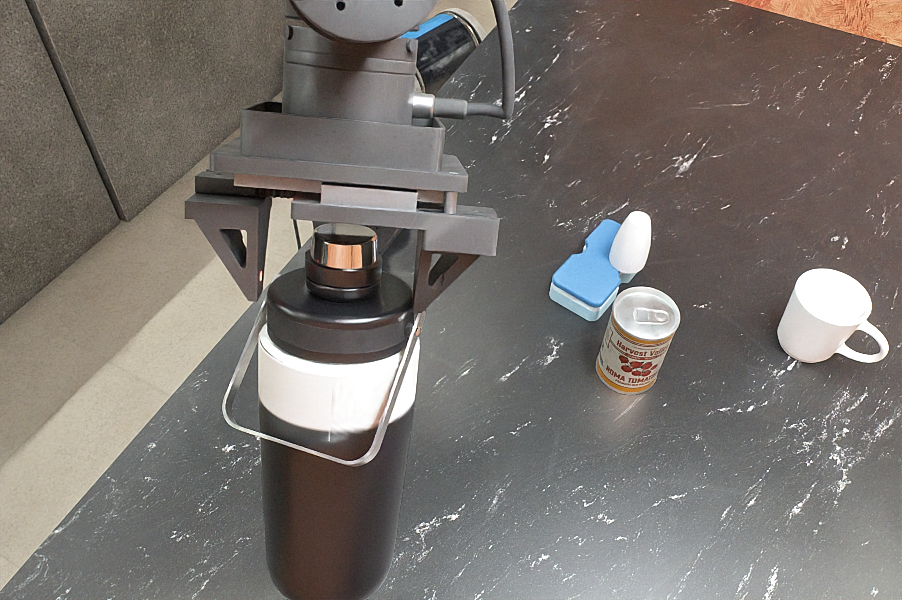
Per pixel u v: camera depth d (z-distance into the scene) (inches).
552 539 31.24
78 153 76.19
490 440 33.98
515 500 32.25
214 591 29.59
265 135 12.40
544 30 54.47
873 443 34.40
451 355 36.78
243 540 30.87
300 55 12.46
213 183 14.12
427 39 84.63
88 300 78.30
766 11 56.83
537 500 32.28
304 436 14.49
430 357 36.68
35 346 74.60
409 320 14.73
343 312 14.00
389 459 15.31
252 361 36.27
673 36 54.43
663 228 42.48
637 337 32.40
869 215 43.56
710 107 49.41
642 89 50.43
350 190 12.72
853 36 55.04
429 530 31.34
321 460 14.66
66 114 73.10
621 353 33.74
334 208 12.69
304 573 15.91
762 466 33.54
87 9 69.74
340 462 13.99
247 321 37.73
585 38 53.98
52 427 69.17
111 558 30.28
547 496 32.40
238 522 31.34
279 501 15.47
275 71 97.96
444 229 12.93
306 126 12.41
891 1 52.68
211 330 76.35
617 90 50.29
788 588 30.25
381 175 12.58
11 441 68.19
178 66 82.58
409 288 15.32
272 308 14.29
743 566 30.75
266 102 14.45
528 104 49.11
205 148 91.80
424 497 32.23
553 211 43.09
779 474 33.32
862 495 32.81
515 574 30.31
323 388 14.04
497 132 47.28
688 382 36.17
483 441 33.94
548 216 42.83
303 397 14.18
